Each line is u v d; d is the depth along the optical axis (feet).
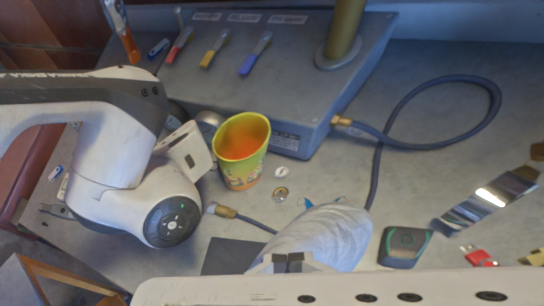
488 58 1.341
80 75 0.898
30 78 0.804
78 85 0.860
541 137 1.232
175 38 2.220
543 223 1.202
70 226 2.544
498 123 1.300
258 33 1.580
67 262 6.082
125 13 2.043
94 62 3.373
